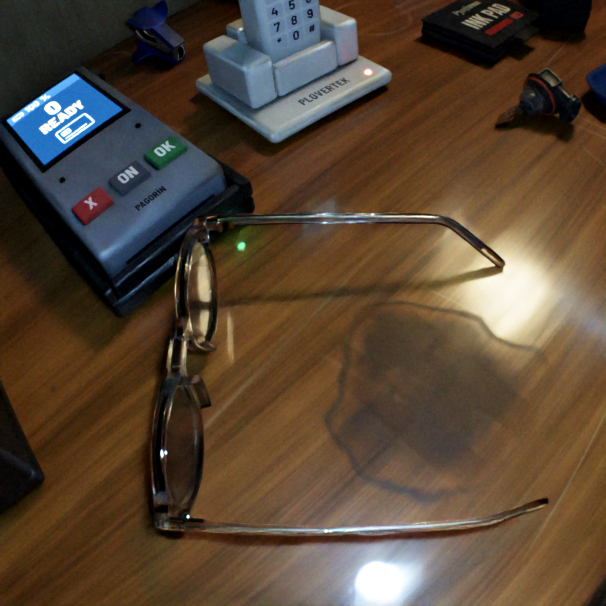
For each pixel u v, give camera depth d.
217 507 0.200
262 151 0.313
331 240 0.268
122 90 0.379
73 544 0.194
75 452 0.218
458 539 0.182
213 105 0.347
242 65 0.289
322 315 0.244
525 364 0.219
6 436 0.192
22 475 0.192
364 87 0.322
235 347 0.240
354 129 0.315
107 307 0.261
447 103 0.323
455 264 0.252
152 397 0.231
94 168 0.256
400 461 0.203
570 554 0.170
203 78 0.346
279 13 0.282
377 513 0.192
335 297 0.249
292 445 0.212
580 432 0.197
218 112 0.342
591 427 0.198
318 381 0.227
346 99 0.318
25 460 0.195
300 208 0.283
